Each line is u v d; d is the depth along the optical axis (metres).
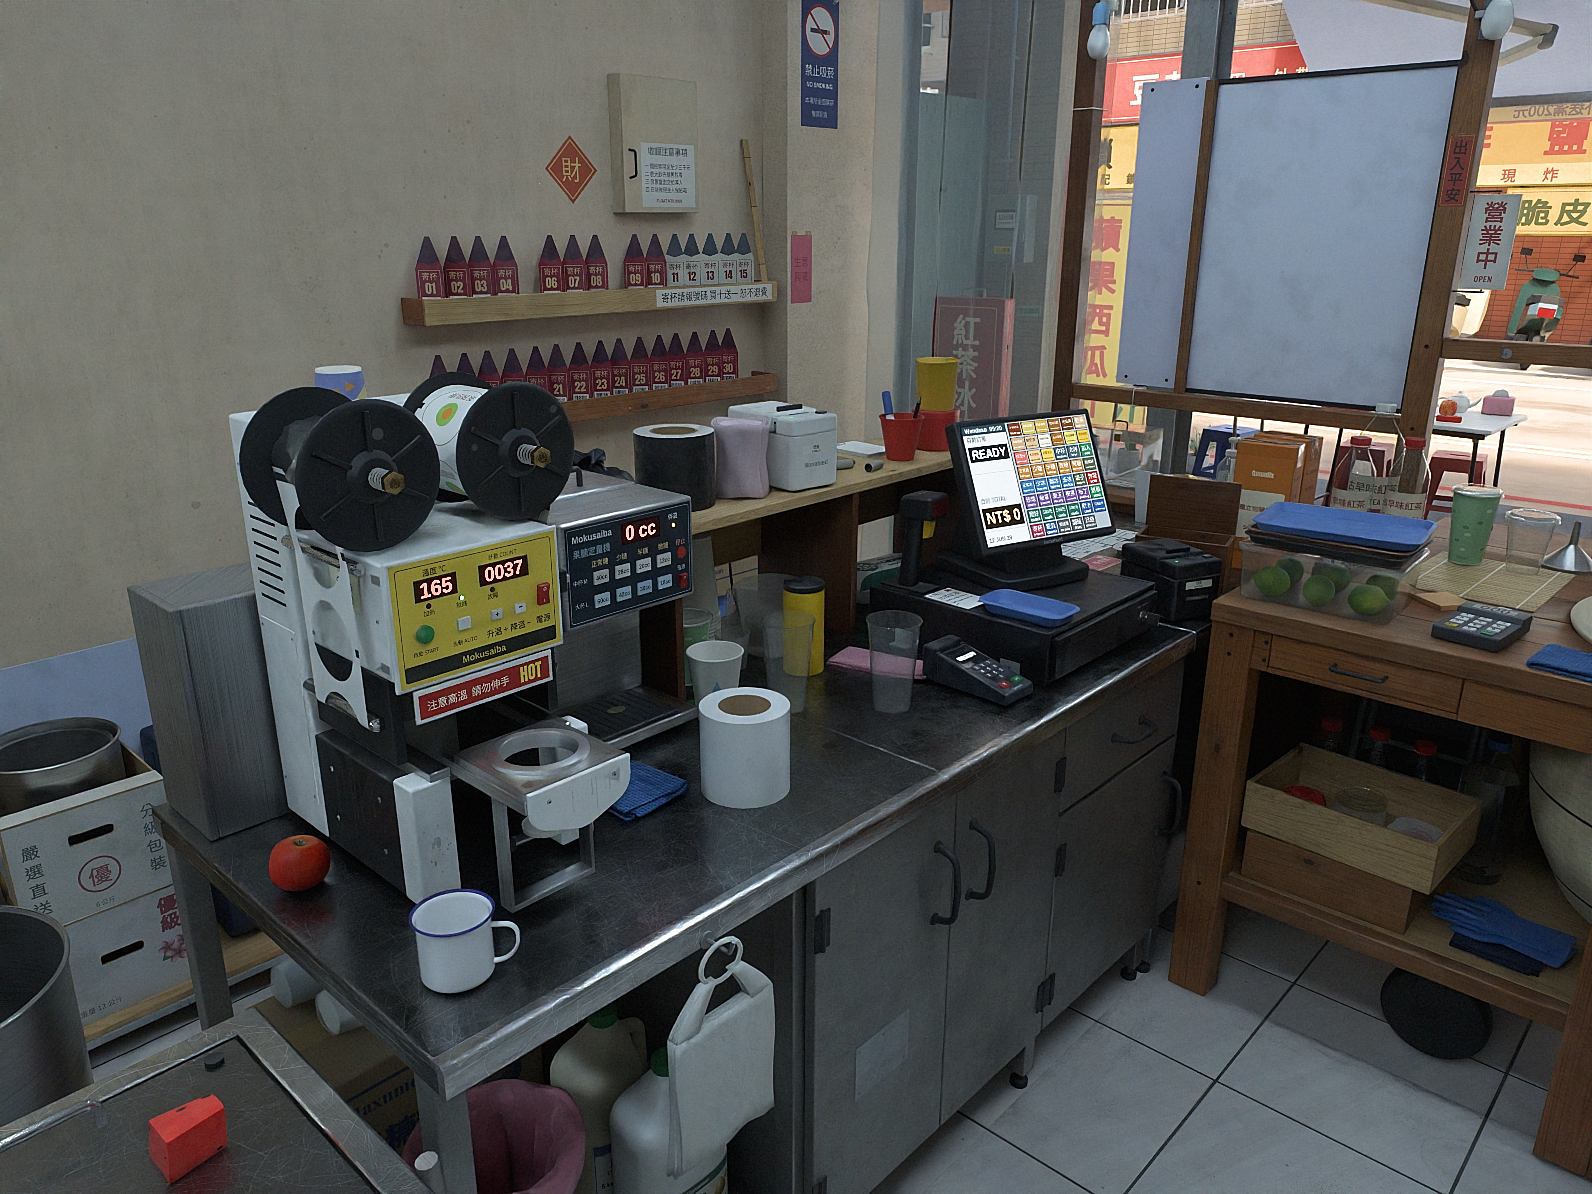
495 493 1.367
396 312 3.067
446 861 1.349
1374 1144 2.099
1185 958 2.504
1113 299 7.242
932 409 2.458
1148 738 2.256
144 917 2.317
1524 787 2.470
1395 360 2.731
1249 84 2.812
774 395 4.128
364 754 1.396
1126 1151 2.083
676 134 3.551
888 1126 1.817
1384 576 2.221
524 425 1.375
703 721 1.599
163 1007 2.351
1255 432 6.733
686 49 3.582
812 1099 1.641
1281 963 2.611
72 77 2.425
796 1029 1.604
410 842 1.323
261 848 1.503
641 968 1.289
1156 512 2.645
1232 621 2.242
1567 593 2.303
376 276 3.005
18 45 2.346
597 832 1.542
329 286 2.920
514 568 1.361
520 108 3.207
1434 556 2.545
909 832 1.672
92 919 2.241
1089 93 3.030
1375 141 2.654
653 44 3.488
